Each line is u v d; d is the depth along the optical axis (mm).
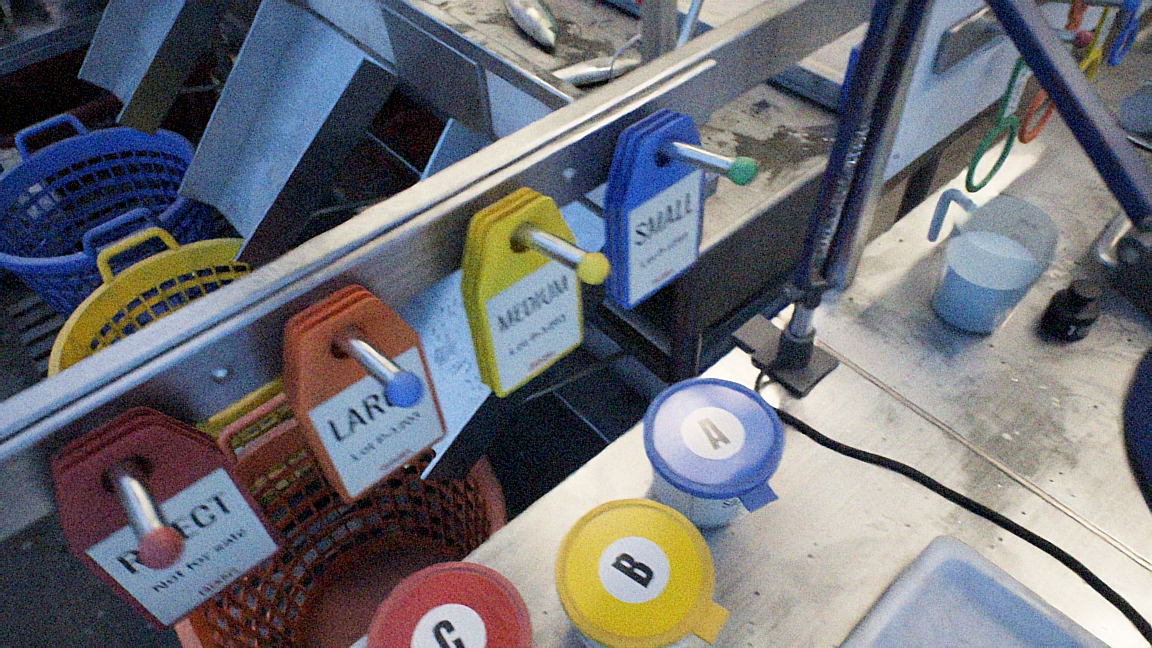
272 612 1294
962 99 837
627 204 472
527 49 1264
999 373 799
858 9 595
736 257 925
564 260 392
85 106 2195
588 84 1187
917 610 634
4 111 2389
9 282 2270
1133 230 878
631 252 502
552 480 1750
